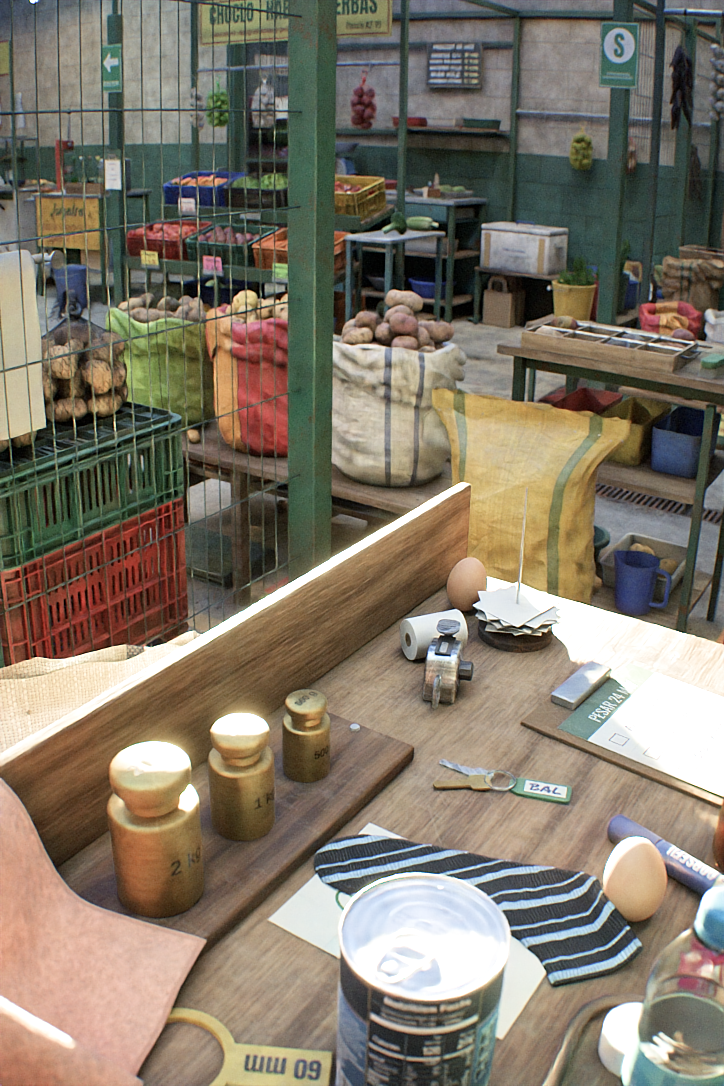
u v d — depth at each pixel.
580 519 2.365
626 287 5.471
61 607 1.907
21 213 8.388
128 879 0.618
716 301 4.990
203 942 0.604
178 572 2.170
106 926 0.610
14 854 0.589
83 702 0.943
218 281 6.120
